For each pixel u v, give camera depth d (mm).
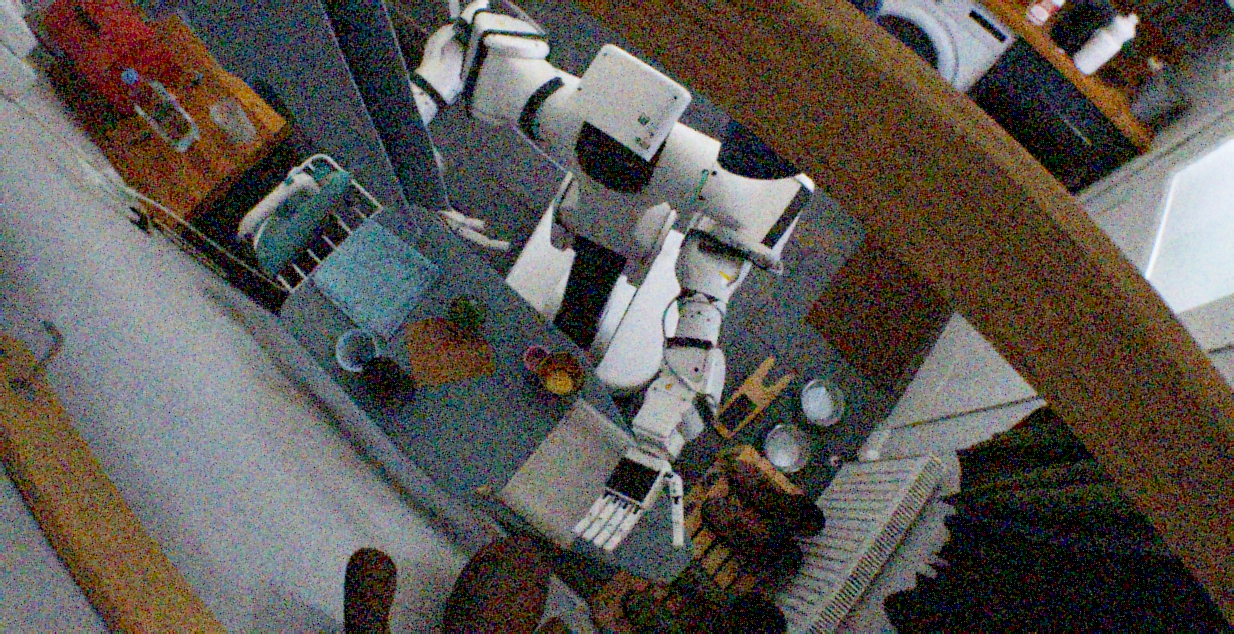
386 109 337
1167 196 1204
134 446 400
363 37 271
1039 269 81
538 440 1105
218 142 1233
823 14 82
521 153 2272
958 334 1991
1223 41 1236
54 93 1171
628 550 1058
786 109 99
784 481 1691
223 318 1071
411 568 764
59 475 264
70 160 875
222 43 440
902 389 2092
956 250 93
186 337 756
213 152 1226
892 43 82
